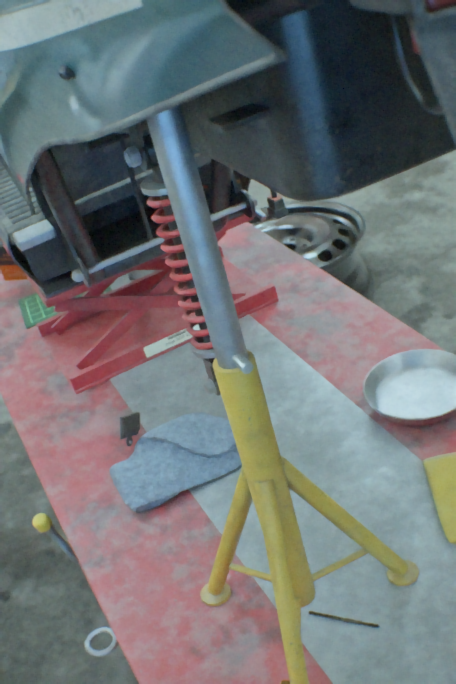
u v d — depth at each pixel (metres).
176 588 0.935
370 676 0.775
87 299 1.281
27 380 1.395
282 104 0.455
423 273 2.339
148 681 0.833
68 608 1.604
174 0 0.362
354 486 1.004
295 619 0.717
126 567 0.981
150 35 0.397
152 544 1.004
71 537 1.047
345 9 0.430
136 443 1.133
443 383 1.109
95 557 1.007
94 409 1.276
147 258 1.228
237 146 0.531
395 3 0.328
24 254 1.207
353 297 1.367
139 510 1.046
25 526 1.842
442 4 0.349
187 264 0.760
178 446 1.089
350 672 0.784
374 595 0.858
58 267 1.232
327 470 1.040
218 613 0.890
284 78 0.444
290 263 1.516
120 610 0.925
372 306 1.331
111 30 0.416
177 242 0.762
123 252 1.121
